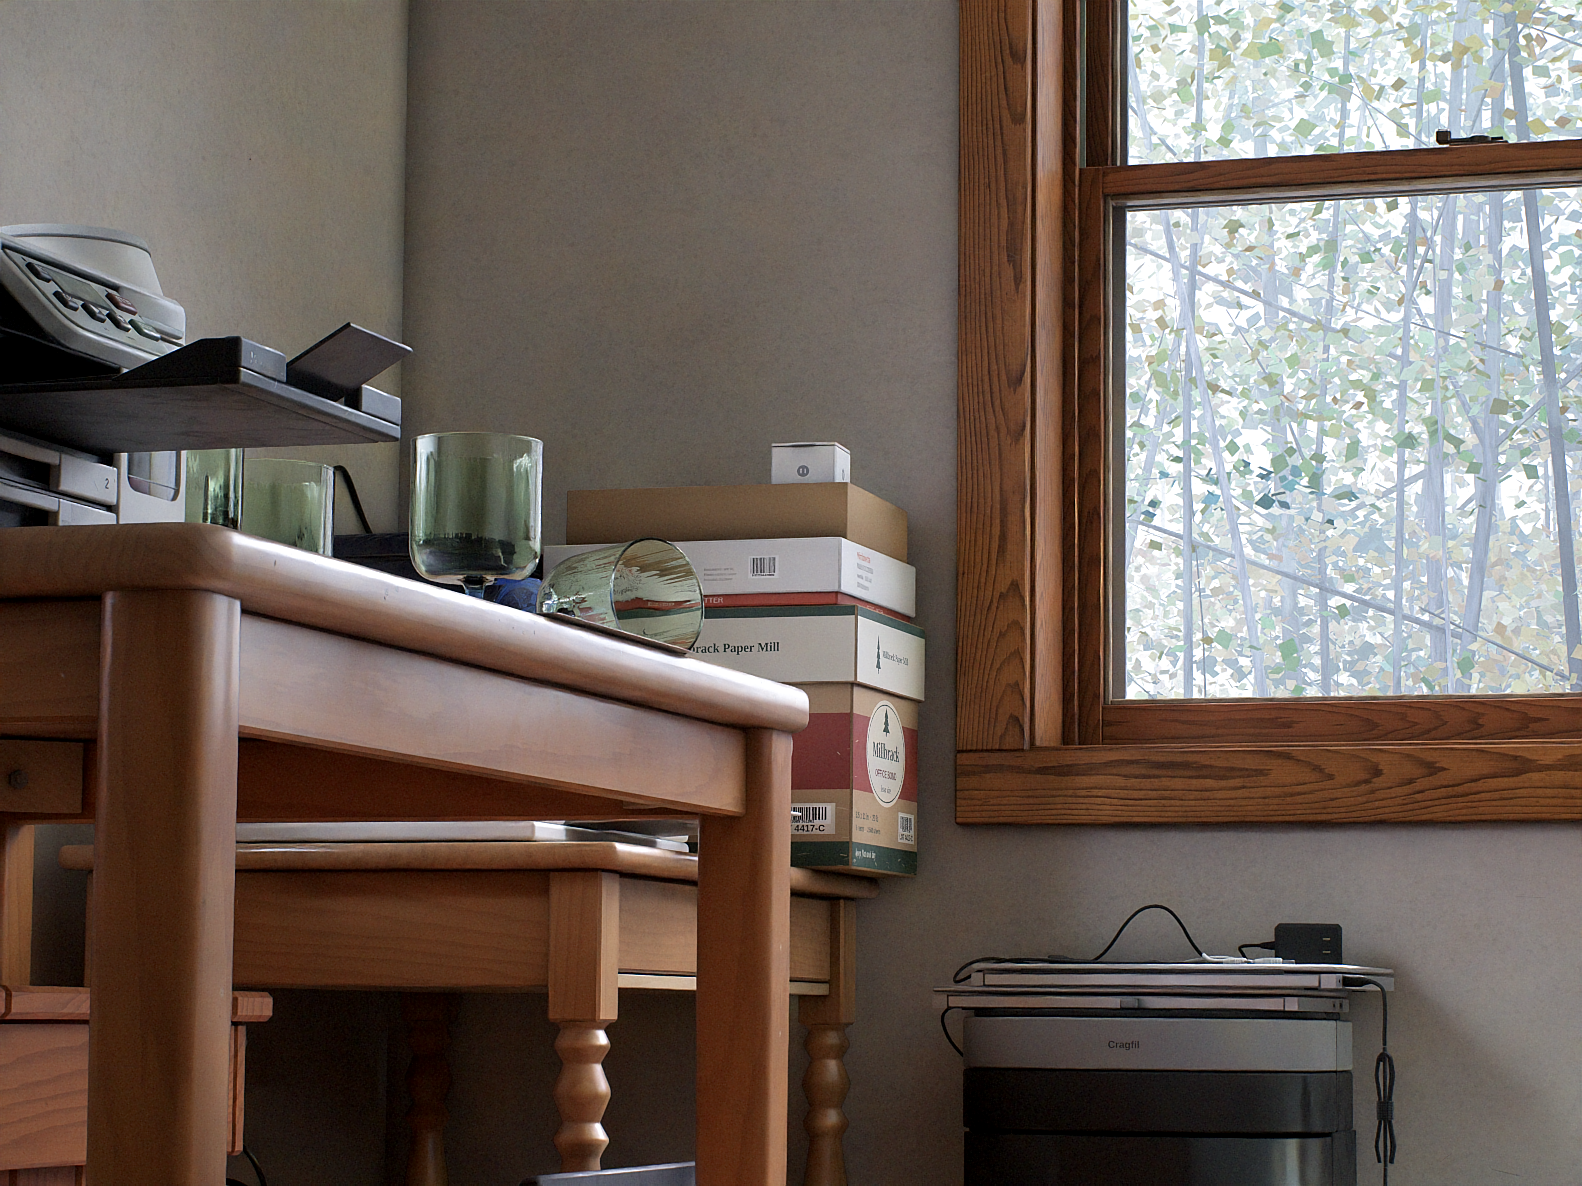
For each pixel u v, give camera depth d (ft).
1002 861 13.351
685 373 13.893
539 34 14.206
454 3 14.322
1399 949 12.911
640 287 13.980
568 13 14.180
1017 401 13.447
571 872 10.956
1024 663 13.339
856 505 12.843
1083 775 13.233
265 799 10.375
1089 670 13.776
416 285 14.247
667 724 9.346
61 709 6.953
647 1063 13.659
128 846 6.812
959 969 12.967
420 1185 13.487
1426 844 12.921
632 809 10.059
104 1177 6.760
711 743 9.653
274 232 13.226
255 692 7.184
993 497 13.436
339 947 11.194
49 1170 7.630
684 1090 13.608
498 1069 13.825
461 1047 13.876
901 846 13.124
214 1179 6.832
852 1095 13.423
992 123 13.582
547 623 8.308
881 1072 13.400
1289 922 13.031
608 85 14.102
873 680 12.792
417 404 14.195
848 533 12.742
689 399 13.877
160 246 12.414
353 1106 13.670
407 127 14.326
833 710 12.641
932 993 13.376
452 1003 13.619
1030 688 13.383
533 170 14.155
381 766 10.284
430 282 14.231
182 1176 6.733
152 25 12.398
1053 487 13.686
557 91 14.160
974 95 13.612
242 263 12.982
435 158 14.278
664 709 9.346
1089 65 14.141
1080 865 13.267
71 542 6.858
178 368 7.135
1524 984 12.775
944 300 13.629
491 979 11.043
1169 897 13.162
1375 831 12.976
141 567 6.812
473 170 14.227
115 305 7.910
